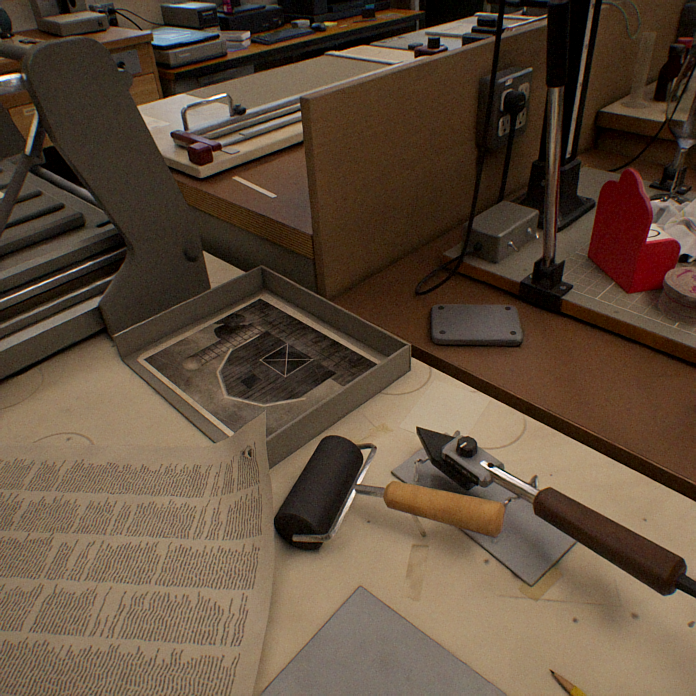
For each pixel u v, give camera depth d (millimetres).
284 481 603
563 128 891
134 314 801
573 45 825
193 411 687
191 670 456
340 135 756
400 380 718
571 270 844
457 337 757
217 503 580
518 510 555
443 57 839
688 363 714
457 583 504
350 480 563
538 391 689
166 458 636
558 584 498
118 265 818
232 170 1028
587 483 580
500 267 861
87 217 834
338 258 845
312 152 736
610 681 434
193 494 594
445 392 696
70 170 2890
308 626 481
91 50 634
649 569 421
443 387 703
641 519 544
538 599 487
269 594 493
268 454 604
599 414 654
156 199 758
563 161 917
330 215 800
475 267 870
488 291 864
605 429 636
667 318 741
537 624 472
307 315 832
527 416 658
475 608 485
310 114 708
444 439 589
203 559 533
